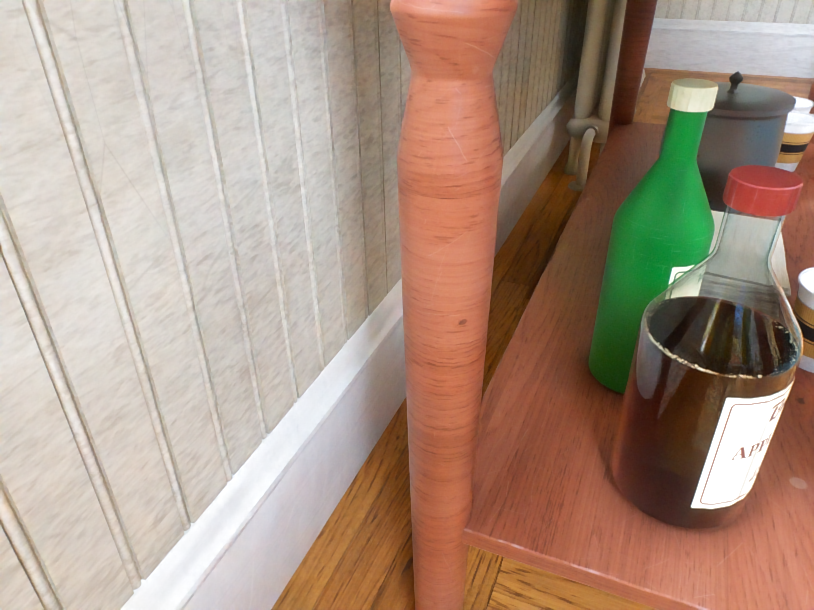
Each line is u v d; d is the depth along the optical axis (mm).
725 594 456
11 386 355
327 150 627
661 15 2698
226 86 470
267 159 536
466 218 350
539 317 755
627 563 477
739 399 423
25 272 352
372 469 850
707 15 2637
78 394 399
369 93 686
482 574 717
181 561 524
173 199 443
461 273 369
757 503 523
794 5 2517
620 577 467
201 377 511
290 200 582
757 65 2646
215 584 568
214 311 510
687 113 511
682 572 470
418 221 356
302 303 640
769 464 558
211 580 561
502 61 1149
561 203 1582
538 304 779
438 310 382
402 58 747
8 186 330
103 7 362
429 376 413
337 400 726
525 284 1252
